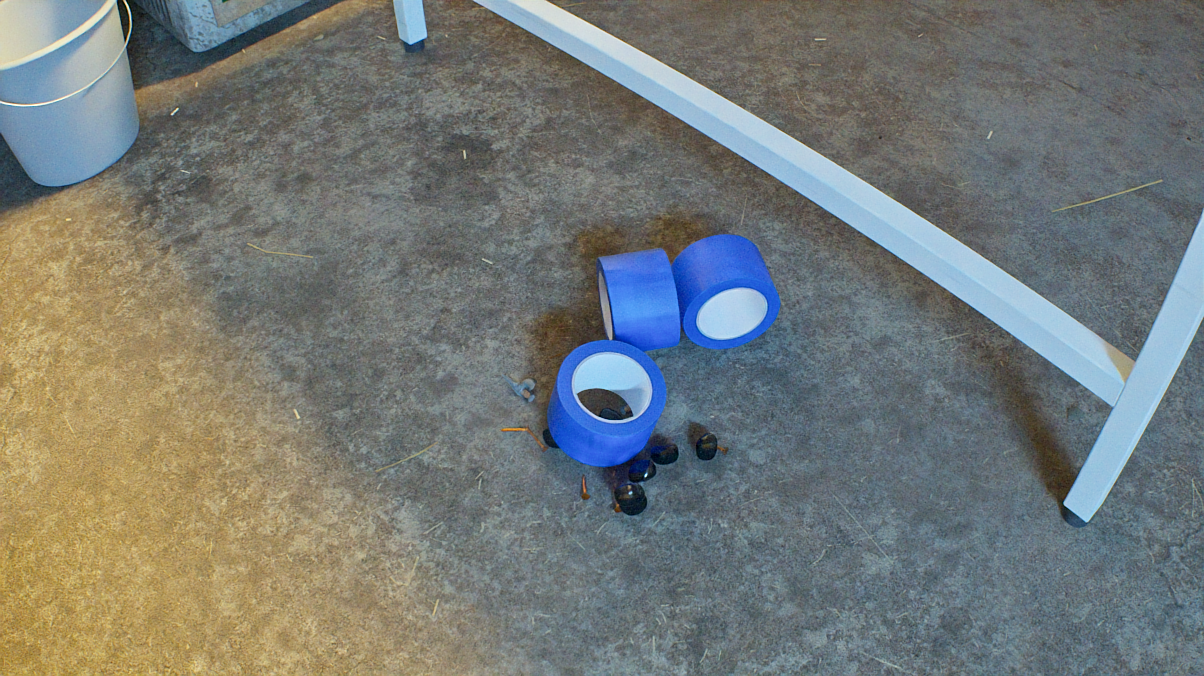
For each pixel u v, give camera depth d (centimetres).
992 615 94.7
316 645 95.9
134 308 128.2
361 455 111.2
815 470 107.6
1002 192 136.7
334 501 107.2
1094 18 170.8
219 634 96.6
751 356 118.5
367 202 139.7
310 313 125.9
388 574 101.2
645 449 110.4
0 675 92.4
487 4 137.8
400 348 121.4
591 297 125.7
